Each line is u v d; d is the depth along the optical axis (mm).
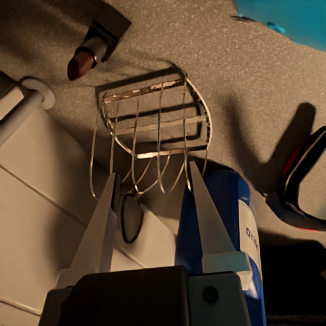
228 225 255
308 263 395
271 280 400
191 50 216
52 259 269
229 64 219
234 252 127
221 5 188
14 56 253
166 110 267
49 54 244
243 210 277
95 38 171
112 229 167
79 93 272
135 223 399
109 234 160
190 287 101
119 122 291
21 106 252
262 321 236
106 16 188
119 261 349
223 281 100
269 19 66
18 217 251
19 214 253
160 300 80
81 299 86
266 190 330
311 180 302
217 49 211
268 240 422
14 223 247
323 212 341
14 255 239
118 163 347
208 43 209
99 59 170
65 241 287
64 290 110
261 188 329
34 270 250
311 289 364
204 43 210
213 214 148
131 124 290
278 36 196
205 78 232
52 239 275
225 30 200
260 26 193
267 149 280
